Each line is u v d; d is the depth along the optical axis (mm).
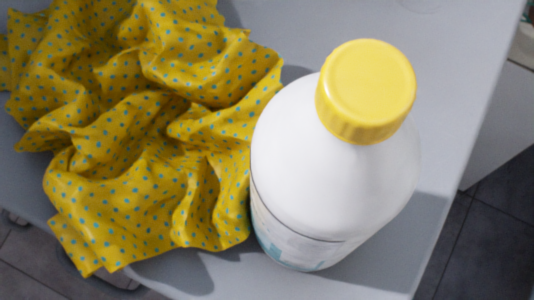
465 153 467
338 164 231
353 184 238
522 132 964
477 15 505
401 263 440
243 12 501
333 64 199
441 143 469
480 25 502
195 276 435
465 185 1295
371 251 442
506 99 898
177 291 432
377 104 196
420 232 447
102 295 1341
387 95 197
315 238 279
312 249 311
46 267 1358
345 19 501
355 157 227
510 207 1415
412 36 497
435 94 481
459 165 463
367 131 198
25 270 1354
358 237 277
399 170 246
